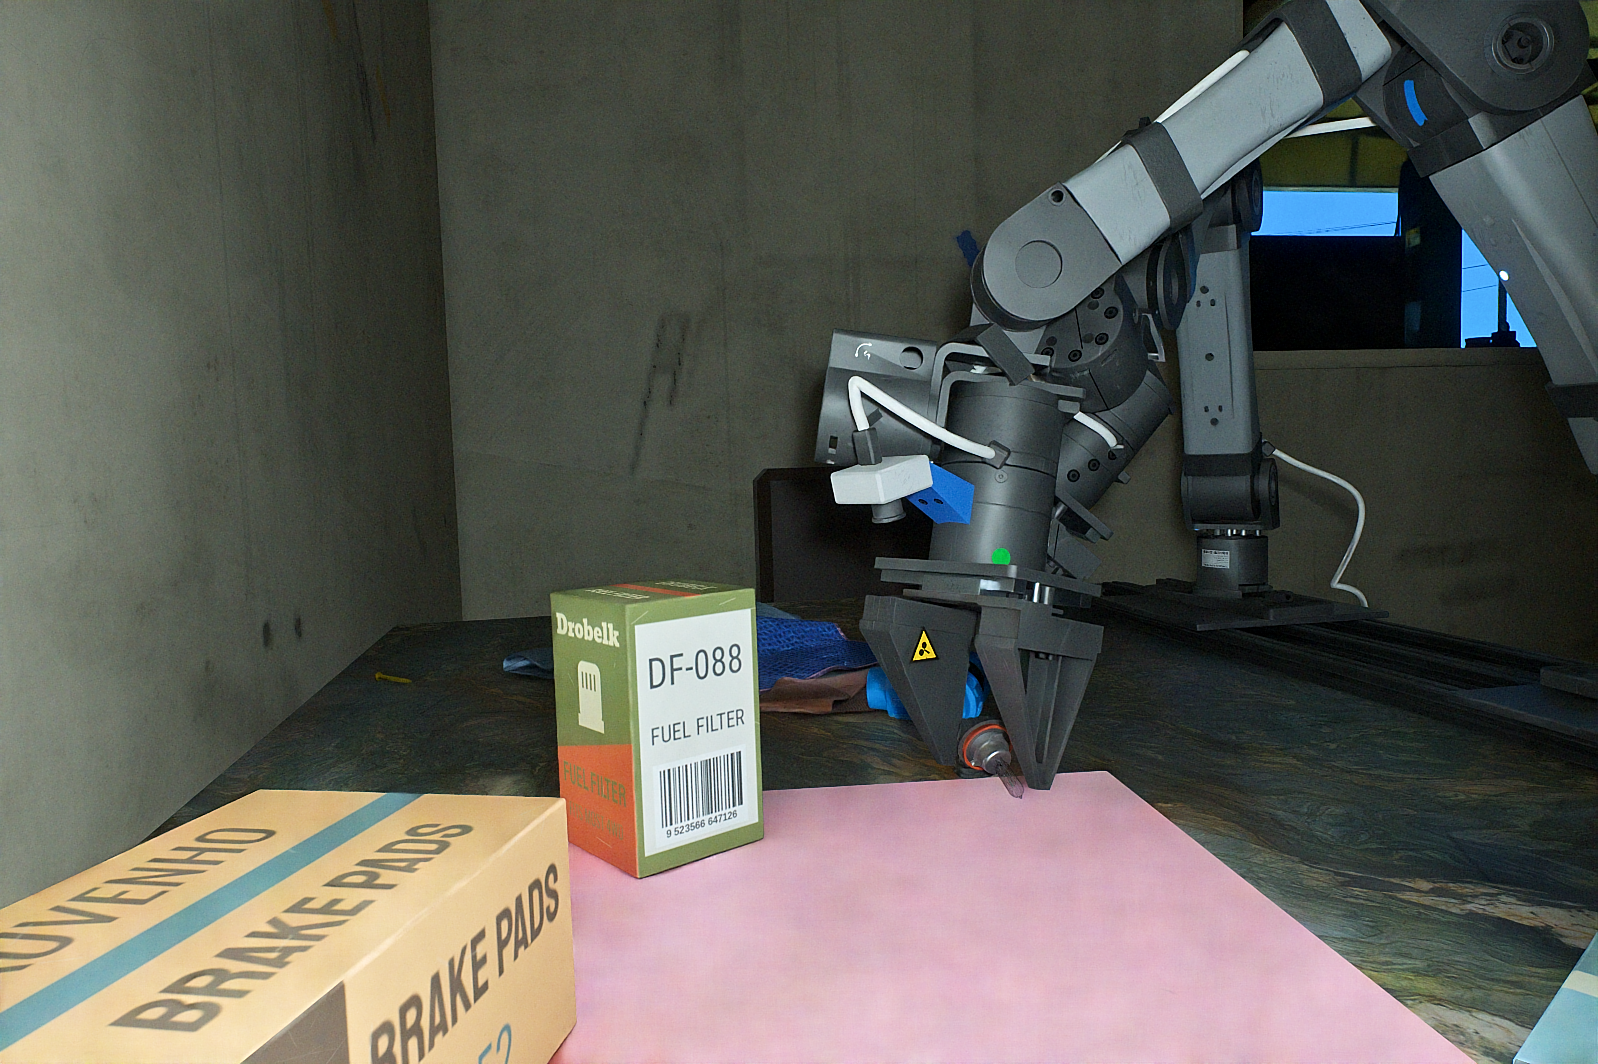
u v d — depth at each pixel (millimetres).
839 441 562
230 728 795
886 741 682
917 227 2168
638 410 2092
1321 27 532
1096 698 779
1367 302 2925
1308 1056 315
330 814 330
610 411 2083
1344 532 2388
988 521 548
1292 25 532
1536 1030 252
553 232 2041
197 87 788
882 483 504
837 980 369
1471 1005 345
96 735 590
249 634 846
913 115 2151
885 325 2169
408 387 1593
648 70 2053
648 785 463
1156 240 575
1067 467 688
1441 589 2442
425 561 1672
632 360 2084
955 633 608
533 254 2037
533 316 2045
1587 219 538
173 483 711
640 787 461
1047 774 557
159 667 676
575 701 494
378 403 1374
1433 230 7284
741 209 2102
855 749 666
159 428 693
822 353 2150
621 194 2059
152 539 674
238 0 890
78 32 607
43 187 560
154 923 254
